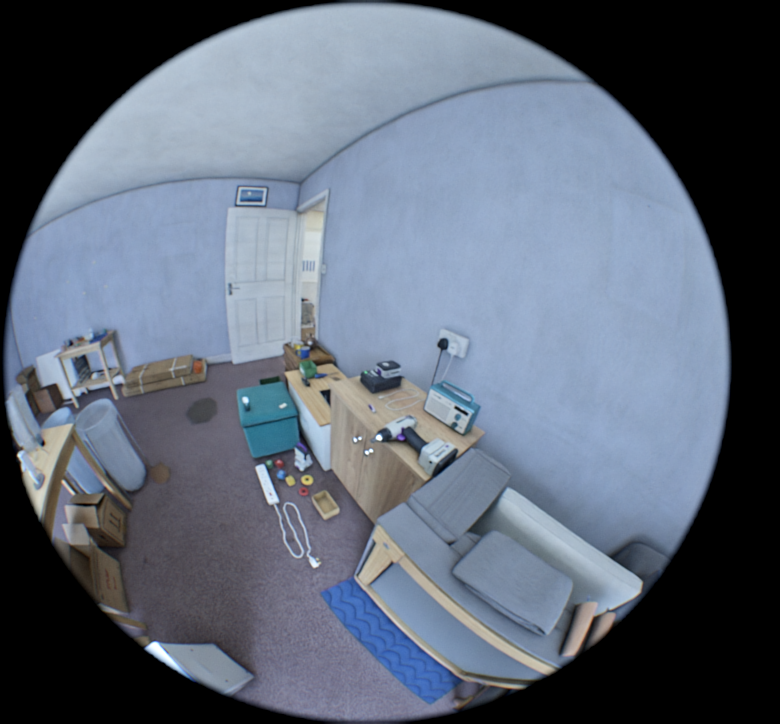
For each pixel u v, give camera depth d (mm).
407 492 685
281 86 431
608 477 383
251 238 2069
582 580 166
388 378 1019
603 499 379
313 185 1849
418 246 1004
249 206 1946
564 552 259
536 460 665
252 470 1272
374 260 1305
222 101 403
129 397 1506
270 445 1363
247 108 555
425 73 343
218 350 2492
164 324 1901
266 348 2793
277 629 395
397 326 1251
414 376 1207
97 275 1030
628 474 309
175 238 1584
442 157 715
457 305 904
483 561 260
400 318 1219
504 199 583
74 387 925
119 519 464
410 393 1034
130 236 1174
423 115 663
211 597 429
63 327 794
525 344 680
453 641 229
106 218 813
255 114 644
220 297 2250
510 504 442
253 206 1970
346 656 315
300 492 1183
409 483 668
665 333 209
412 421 763
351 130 992
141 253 1371
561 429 578
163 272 1661
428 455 603
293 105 635
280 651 281
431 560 300
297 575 704
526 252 593
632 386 337
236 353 2544
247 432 1225
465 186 693
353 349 1693
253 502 1053
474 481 487
